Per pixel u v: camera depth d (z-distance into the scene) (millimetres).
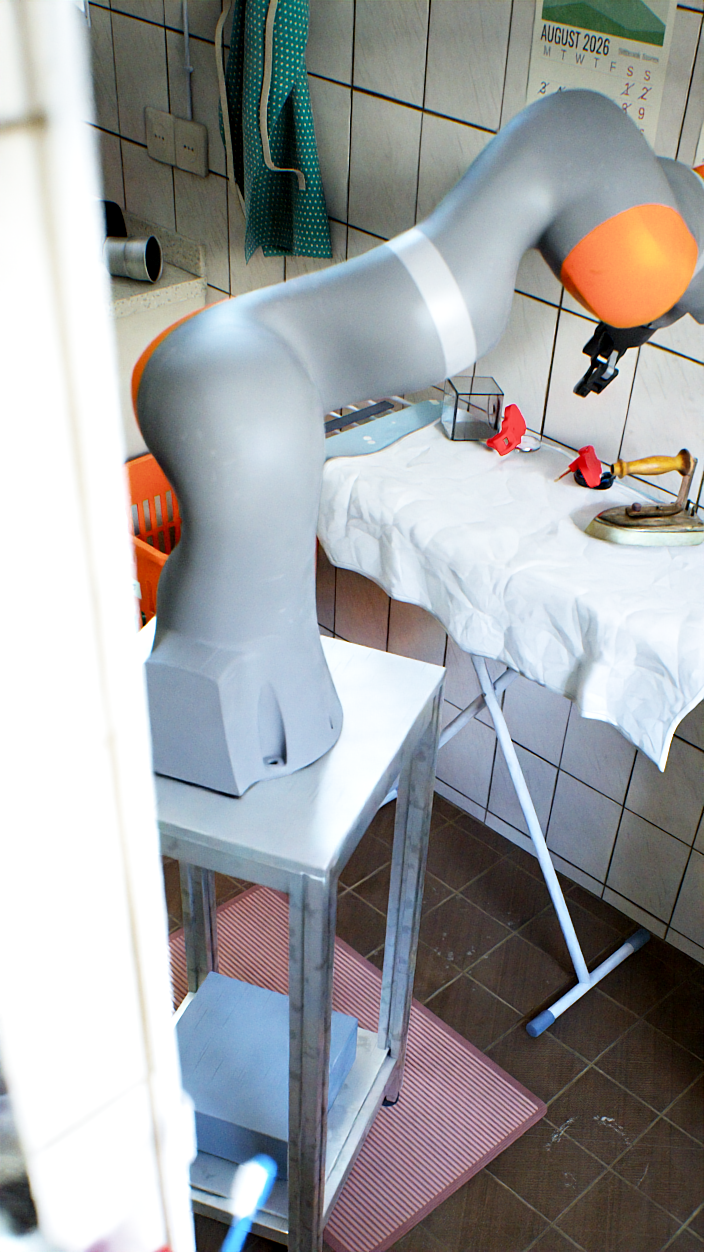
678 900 2442
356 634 2727
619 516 1858
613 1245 2027
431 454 2036
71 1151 610
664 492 2024
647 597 1759
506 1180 2099
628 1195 2096
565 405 2074
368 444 2049
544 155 1200
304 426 1180
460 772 2709
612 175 1197
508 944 2487
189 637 1333
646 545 1857
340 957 2424
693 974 2466
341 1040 1959
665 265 1227
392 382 1250
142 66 2360
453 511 1895
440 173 2026
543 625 1818
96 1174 638
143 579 2372
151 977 581
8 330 366
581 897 2597
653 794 2354
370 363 1235
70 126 345
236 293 2478
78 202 359
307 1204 1765
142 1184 677
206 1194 1876
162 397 1177
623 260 1218
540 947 2487
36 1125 578
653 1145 2171
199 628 1319
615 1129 2189
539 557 1812
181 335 1190
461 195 1207
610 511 1870
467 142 1965
